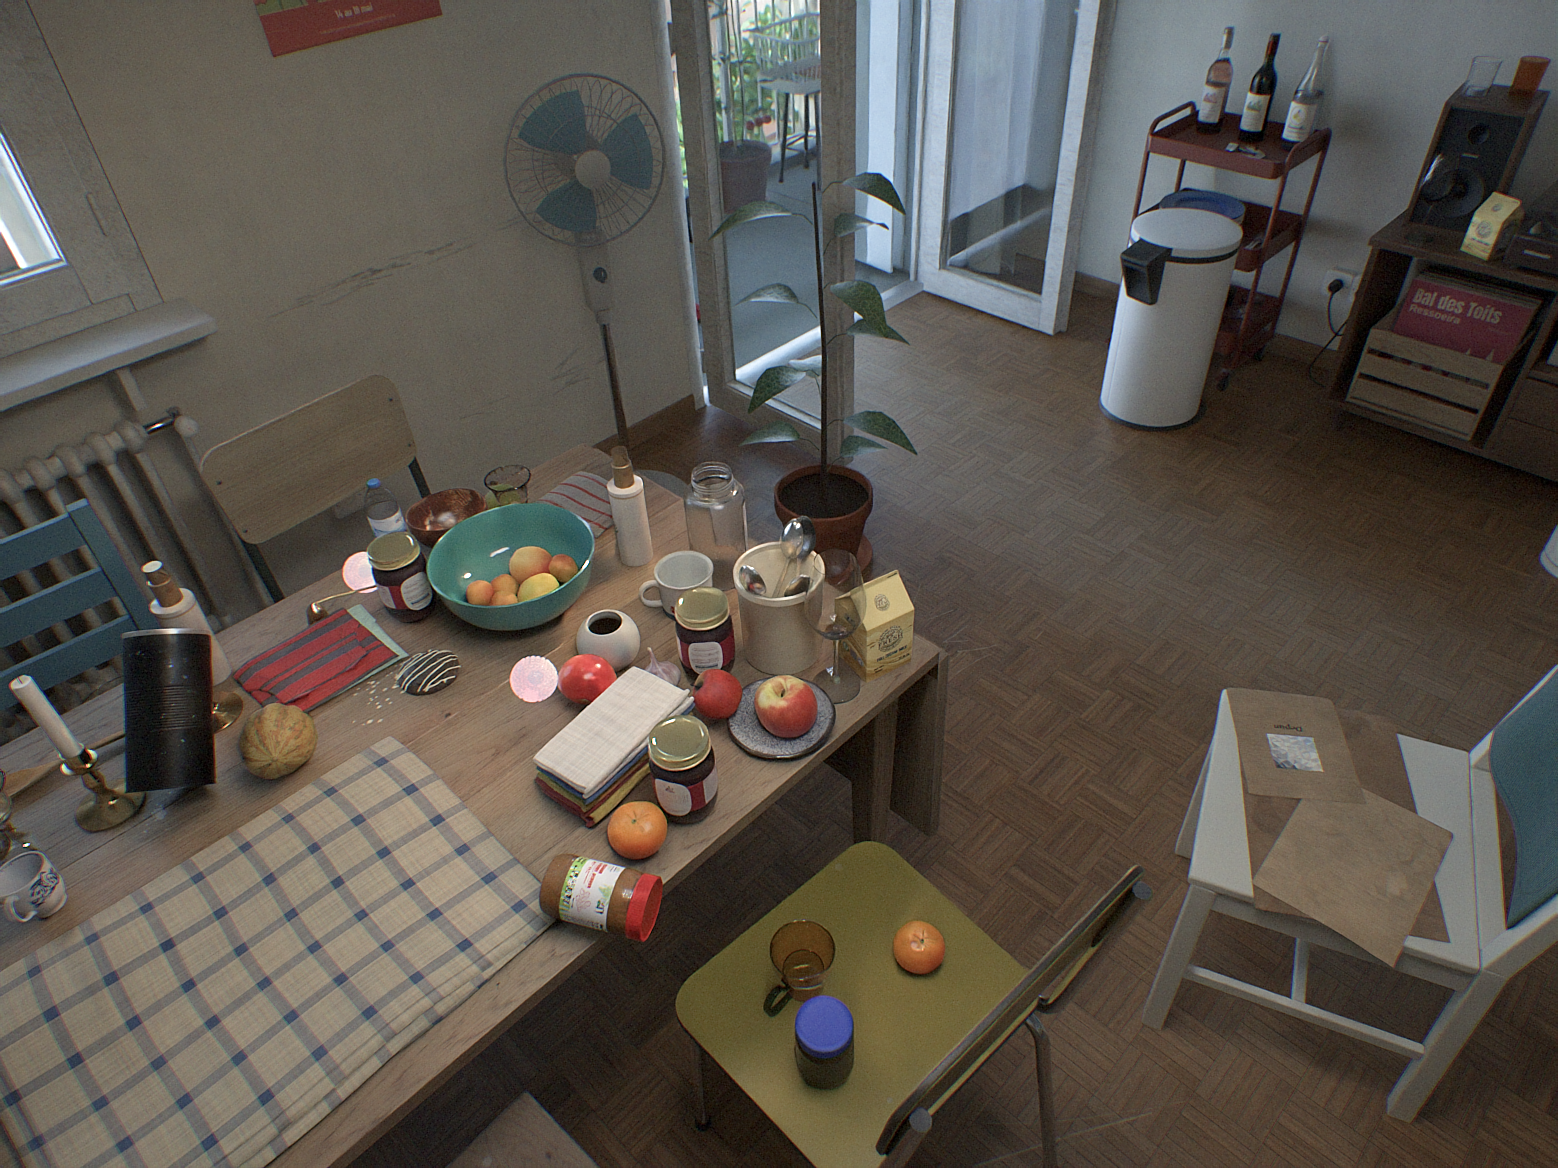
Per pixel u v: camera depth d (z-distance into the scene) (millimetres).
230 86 2101
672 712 1359
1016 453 3233
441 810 1324
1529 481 3019
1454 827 1611
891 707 1583
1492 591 2672
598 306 2644
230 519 1912
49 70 1884
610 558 1718
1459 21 2832
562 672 1424
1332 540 2852
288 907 1223
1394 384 3195
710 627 1414
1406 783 1676
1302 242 3401
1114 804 2217
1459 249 2780
